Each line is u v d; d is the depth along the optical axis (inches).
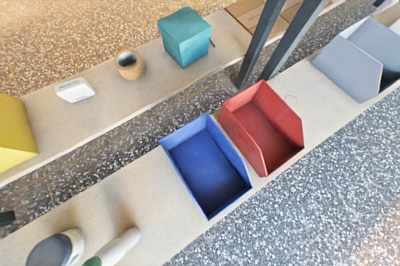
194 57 23.27
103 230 16.26
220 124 20.35
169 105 30.42
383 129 28.55
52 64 34.02
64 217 16.72
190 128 16.82
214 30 26.69
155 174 18.25
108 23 38.60
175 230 16.23
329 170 25.99
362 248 22.29
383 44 20.90
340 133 28.30
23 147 17.78
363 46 22.52
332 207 24.05
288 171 25.94
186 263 21.59
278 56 19.64
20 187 25.22
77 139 19.79
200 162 18.59
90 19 39.04
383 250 22.21
